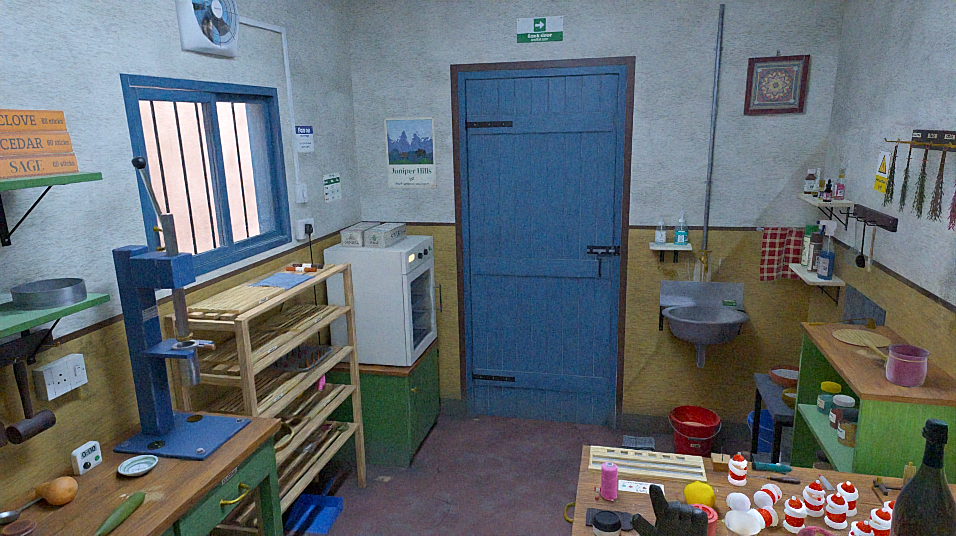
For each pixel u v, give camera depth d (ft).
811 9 9.673
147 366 6.142
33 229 5.498
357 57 11.429
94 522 5.073
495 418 12.577
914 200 6.430
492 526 9.261
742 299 10.901
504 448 11.426
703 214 10.726
